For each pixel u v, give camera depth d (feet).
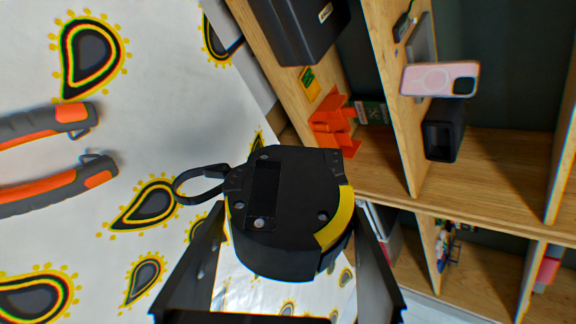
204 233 0.432
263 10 2.306
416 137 2.682
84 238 0.833
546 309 4.041
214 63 1.088
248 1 2.311
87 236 0.838
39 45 0.701
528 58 2.464
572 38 2.201
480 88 2.882
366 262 0.437
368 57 3.262
